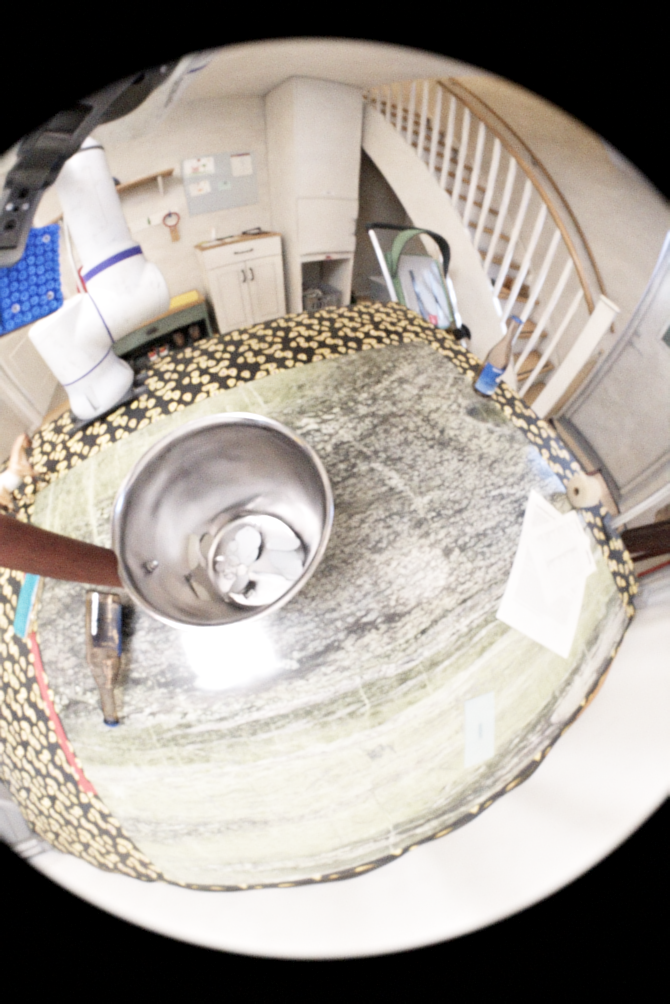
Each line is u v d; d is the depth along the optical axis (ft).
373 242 2.415
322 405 1.713
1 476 1.035
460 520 1.337
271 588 1.186
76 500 1.398
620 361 2.859
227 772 0.749
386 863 0.574
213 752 0.800
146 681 0.943
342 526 1.330
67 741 0.645
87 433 1.689
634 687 0.456
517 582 1.157
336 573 1.223
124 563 0.603
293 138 1.727
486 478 1.461
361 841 0.516
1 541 0.253
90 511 1.361
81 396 1.482
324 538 0.622
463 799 0.595
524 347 4.282
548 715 0.758
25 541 0.312
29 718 0.626
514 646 1.000
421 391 1.805
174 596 0.726
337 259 5.547
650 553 1.188
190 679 0.973
